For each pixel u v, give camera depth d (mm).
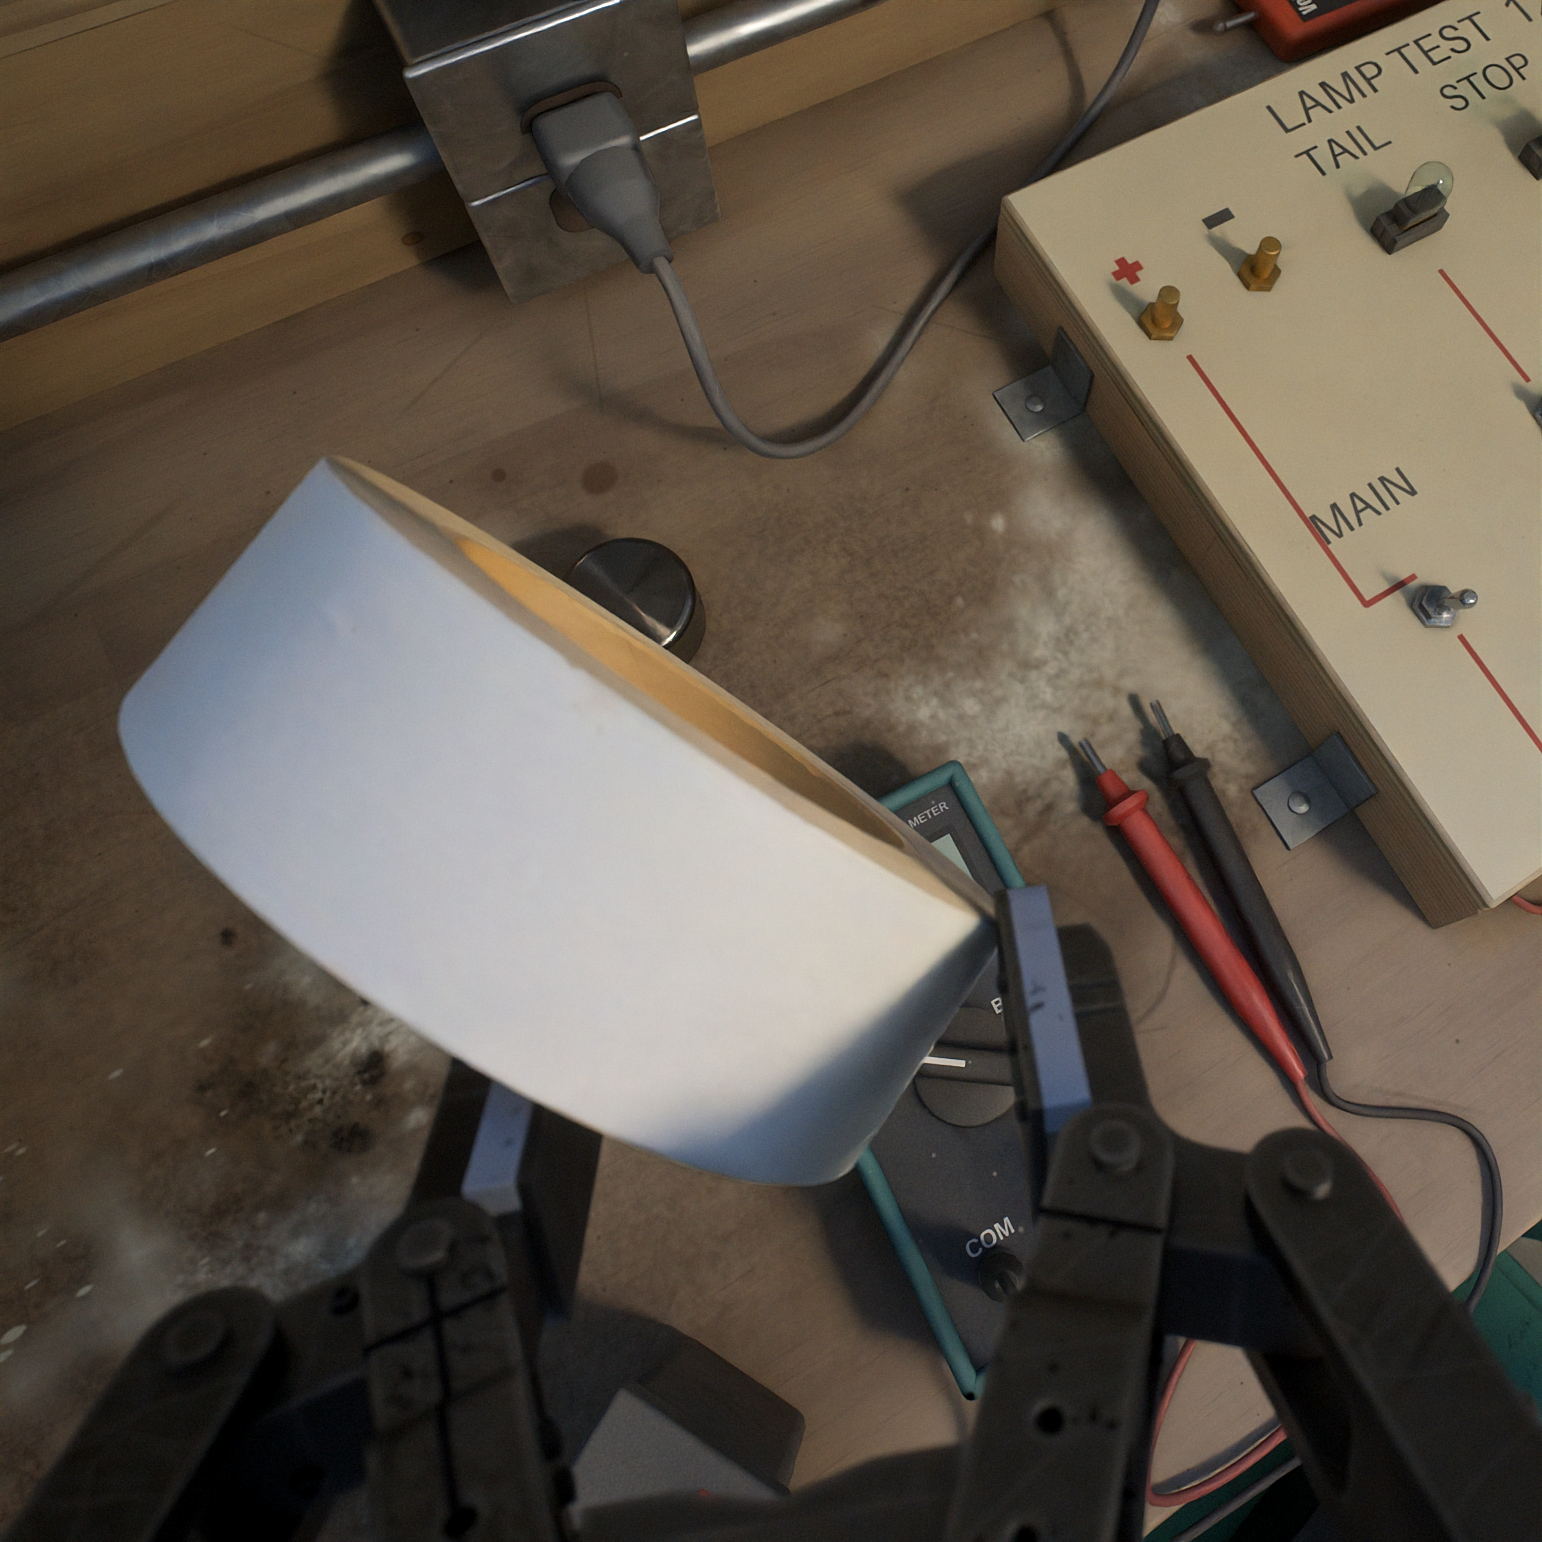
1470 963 471
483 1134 144
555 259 496
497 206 457
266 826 140
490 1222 133
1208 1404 411
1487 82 558
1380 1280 125
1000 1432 109
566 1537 118
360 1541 377
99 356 485
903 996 165
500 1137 144
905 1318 412
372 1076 422
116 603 470
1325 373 496
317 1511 130
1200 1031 453
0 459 486
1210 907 460
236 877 139
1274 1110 446
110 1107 412
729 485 511
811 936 151
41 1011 420
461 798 139
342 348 516
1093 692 494
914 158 578
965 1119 401
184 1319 124
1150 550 519
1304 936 468
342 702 143
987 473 524
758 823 146
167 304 482
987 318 551
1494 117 551
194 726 148
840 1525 109
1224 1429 409
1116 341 492
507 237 472
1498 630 463
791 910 149
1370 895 476
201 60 412
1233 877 462
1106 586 511
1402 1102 451
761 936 148
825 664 488
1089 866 470
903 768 477
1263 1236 133
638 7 419
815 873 150
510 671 142
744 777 146
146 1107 413
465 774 140
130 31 392
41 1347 387
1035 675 495
